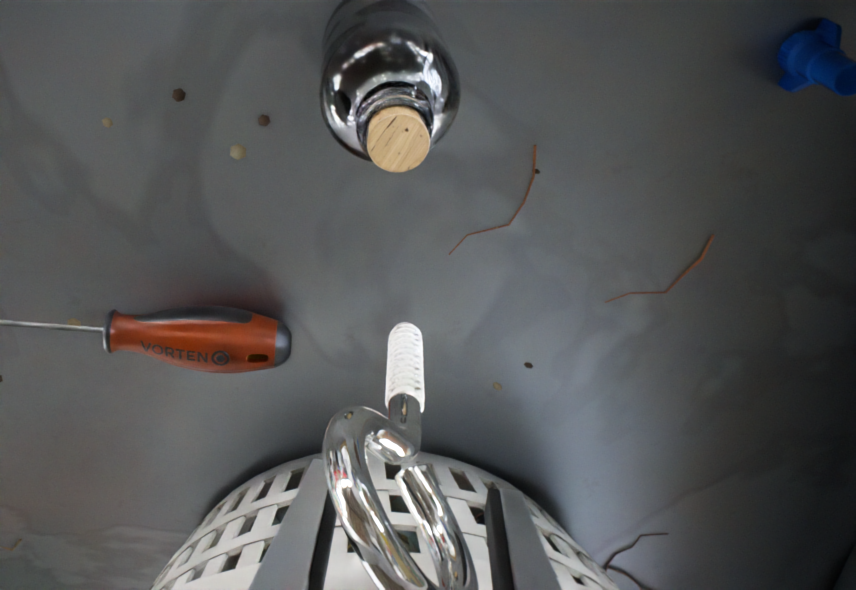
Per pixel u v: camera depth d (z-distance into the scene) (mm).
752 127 301
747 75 292
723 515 386
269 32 301
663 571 406
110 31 306
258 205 333
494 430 375
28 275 359
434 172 320
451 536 147
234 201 333
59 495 419
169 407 386
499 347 354
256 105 314
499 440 378
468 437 378
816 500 377
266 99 312
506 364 358
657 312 340
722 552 397
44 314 368
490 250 333
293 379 372
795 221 316
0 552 443
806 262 323
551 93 302
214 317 340
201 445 395
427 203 326
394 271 342
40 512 426
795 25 283
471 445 380
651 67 294
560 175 316
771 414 358
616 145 308
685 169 310
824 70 265
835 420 356
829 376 346
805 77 276
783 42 286
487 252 334
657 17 286
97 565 441
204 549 341
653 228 323
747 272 328
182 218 339
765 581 403
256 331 339
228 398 381
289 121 316
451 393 368
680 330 343
